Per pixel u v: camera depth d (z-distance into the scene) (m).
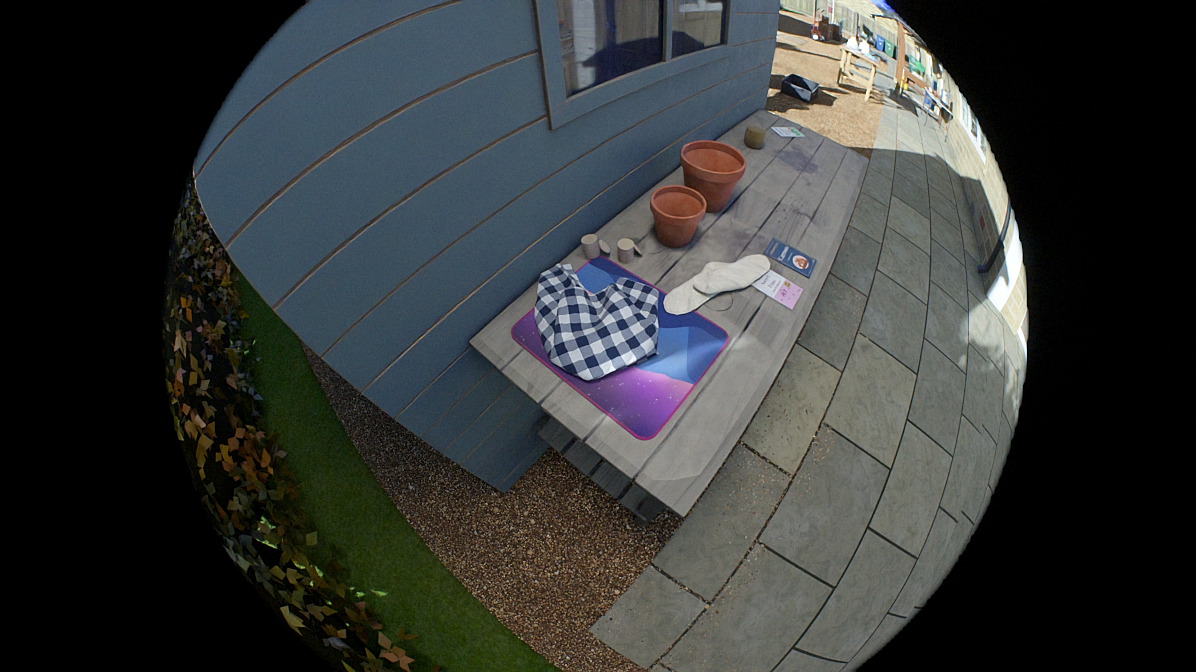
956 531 0.923
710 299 0.753
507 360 0.696
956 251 2.042
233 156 0.217
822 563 1.089
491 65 0.433
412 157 0.430
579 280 0.794
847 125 3.187
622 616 1.072
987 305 1.714
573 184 0.733
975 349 1.529
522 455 1.293
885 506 1.167
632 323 0.677
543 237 0.752
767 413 1.491
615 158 0.792
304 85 0.250
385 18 0.271
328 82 0.274
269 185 0.284
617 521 1.290
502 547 1.241
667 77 0.755
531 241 0.731
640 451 0.586
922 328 1.664
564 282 0.778
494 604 1.109
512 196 0.621
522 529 1.281
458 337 0.705
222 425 1.003
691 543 1.217
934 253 2.021
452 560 1.205
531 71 0.489
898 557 1.001
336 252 0.411
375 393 0.591
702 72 0.853
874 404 1.451
